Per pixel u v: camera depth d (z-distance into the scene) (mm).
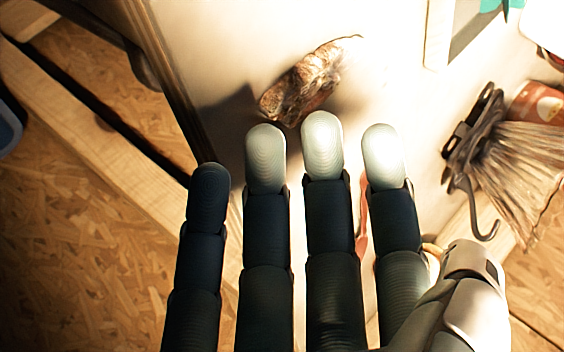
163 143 816
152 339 671
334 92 345
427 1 381
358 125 392
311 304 194
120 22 290
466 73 505
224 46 252
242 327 182
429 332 126
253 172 210
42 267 723
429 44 403
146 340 671
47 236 746
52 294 704
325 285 196
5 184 789
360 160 422
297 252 416
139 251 730
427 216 631
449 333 126
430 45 403
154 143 816
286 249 207
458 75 493
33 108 769
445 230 709
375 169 215
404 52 391
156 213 679
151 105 852
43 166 803
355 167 421
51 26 946
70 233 747
